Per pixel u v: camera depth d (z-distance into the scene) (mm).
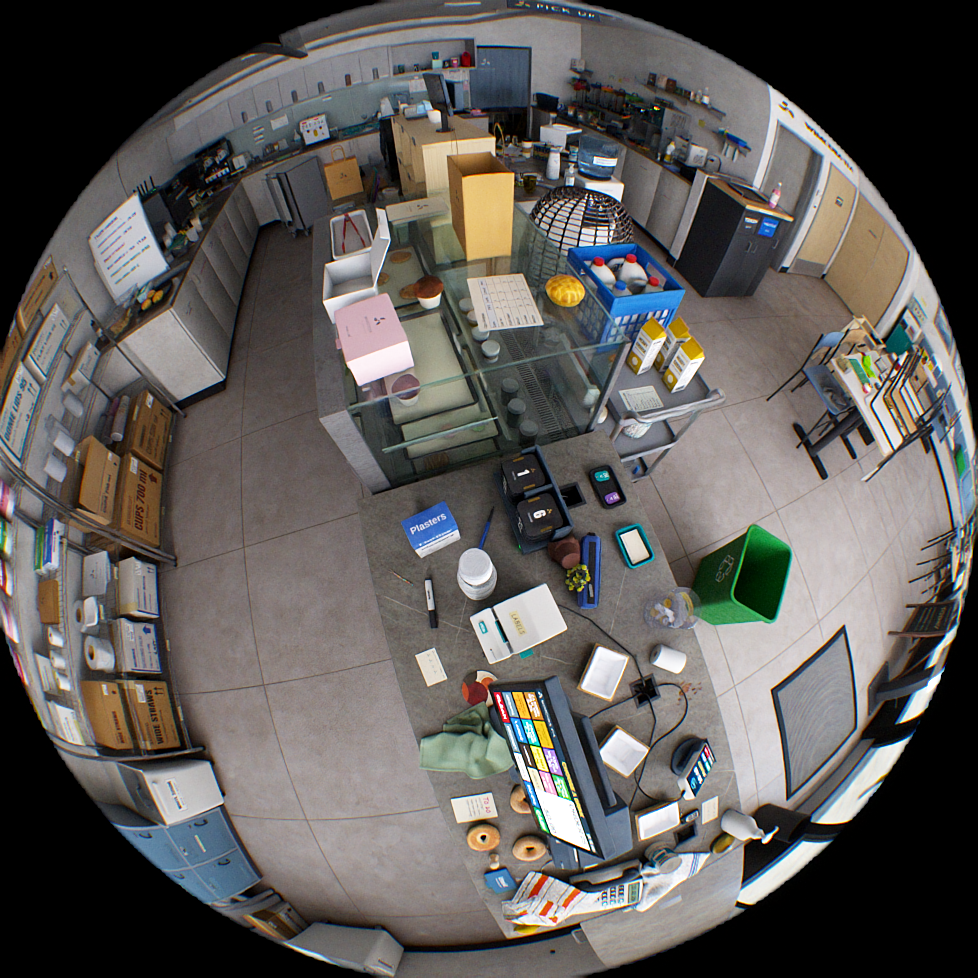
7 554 468
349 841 1289
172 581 1849
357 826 1335
